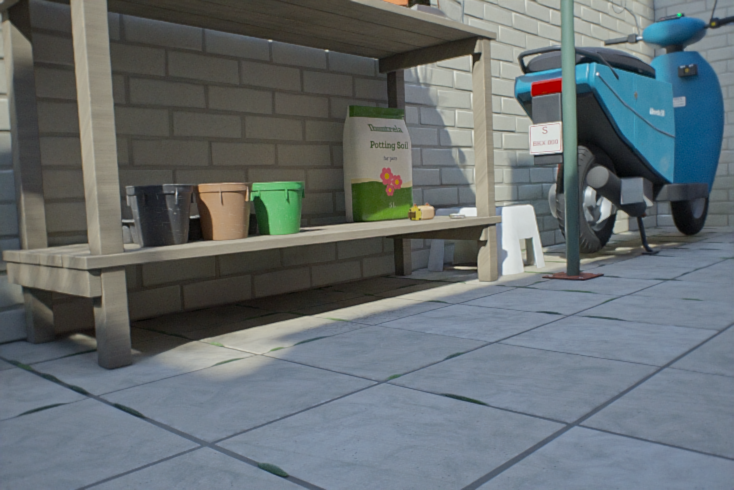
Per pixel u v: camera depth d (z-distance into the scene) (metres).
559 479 0.634
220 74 1.769
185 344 1.314
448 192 2.528
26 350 1.320
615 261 2.394
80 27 1.096
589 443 0.719
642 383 0.926
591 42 3.418
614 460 0.672
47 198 1.449
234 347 1.270
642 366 1.012
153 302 1.637
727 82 3.804
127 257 1.146
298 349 1.227
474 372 1.020
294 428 0.810
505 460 0.689
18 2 1.331
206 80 1.740
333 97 2.078
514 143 2.875
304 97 1.989
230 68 1.793
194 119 1.713
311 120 2.012
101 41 1.110
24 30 1.341
